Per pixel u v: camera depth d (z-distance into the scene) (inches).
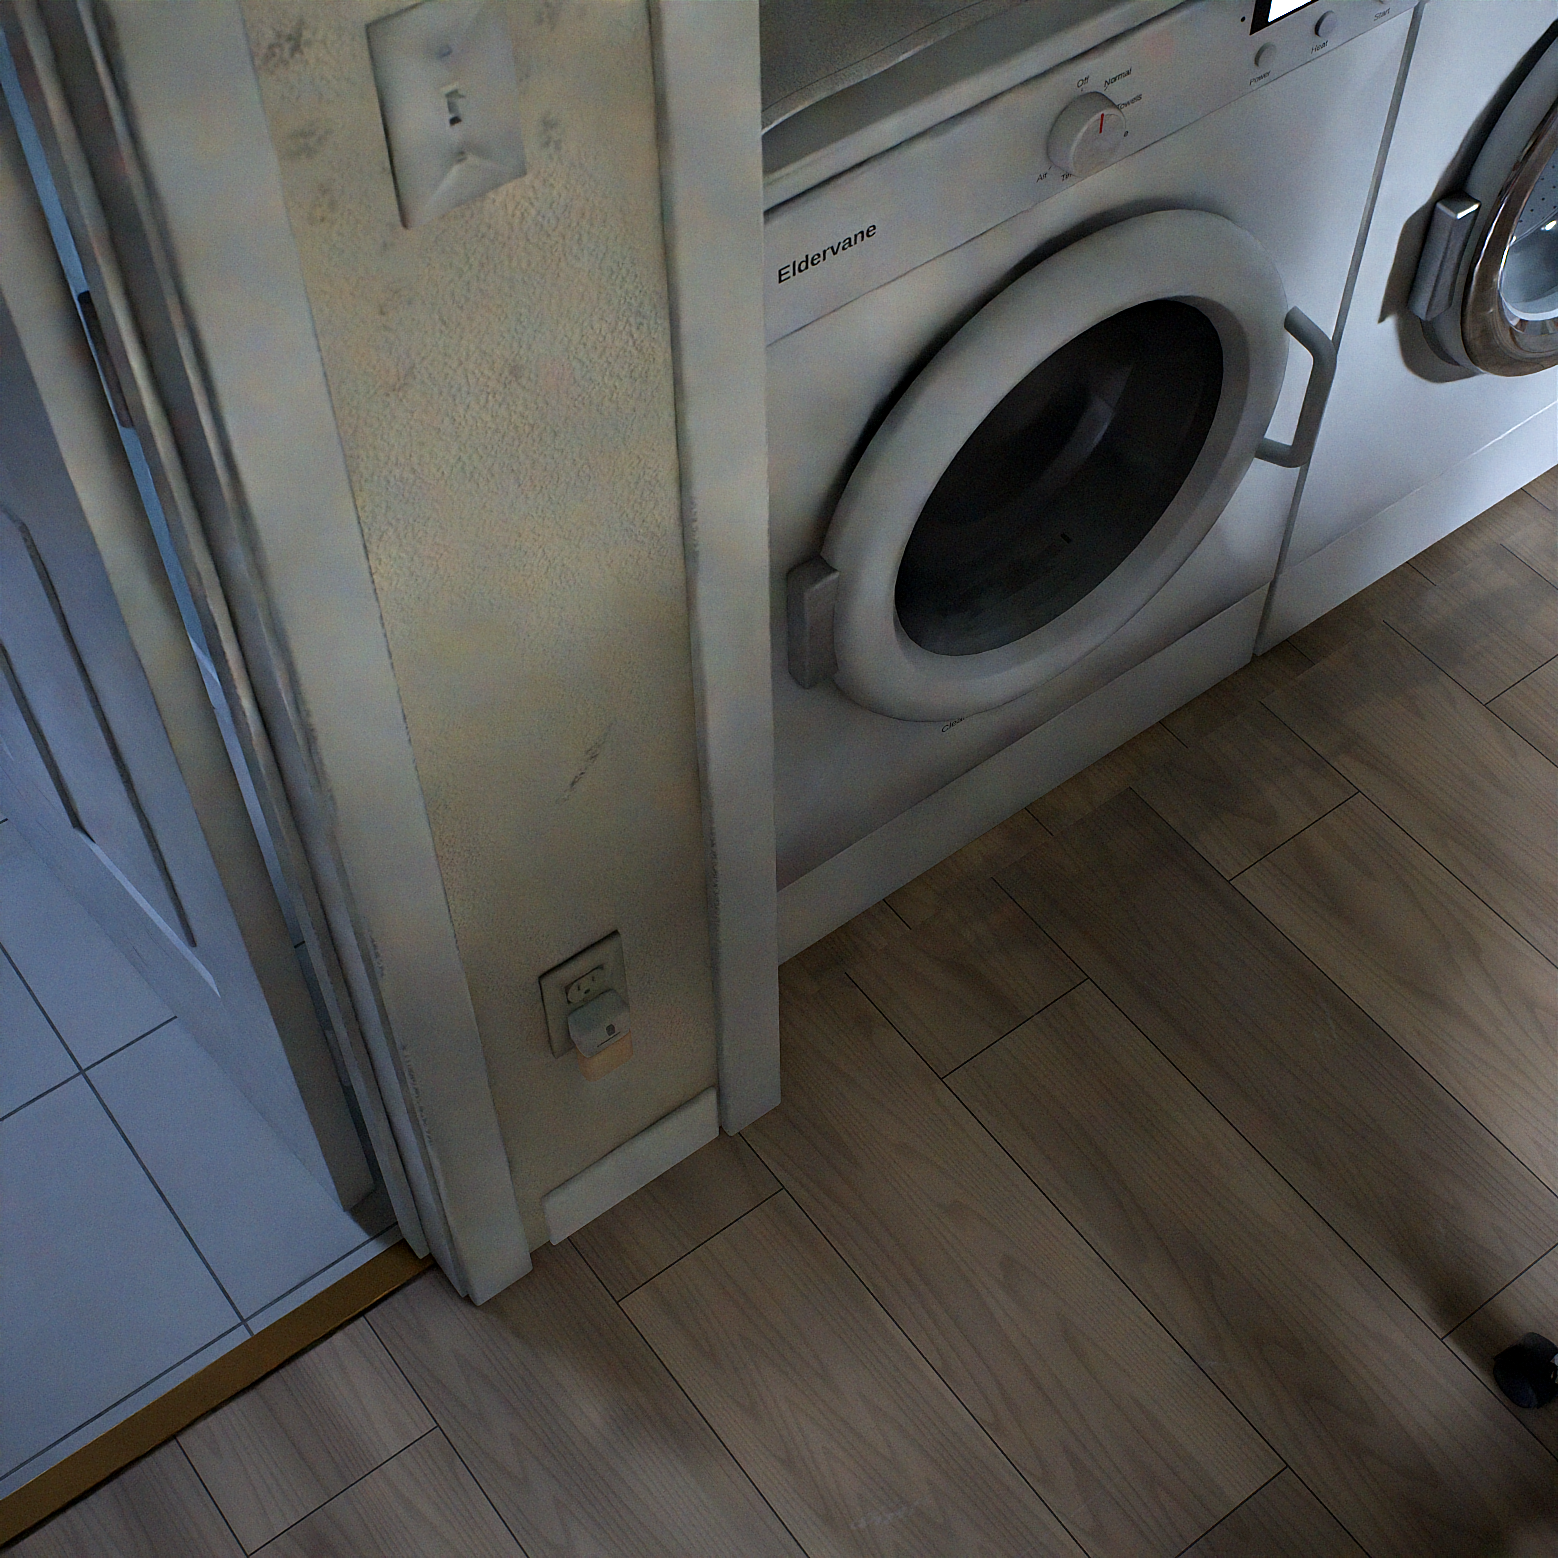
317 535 47.44
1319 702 92.72
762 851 68.52
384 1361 76.32
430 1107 66.28
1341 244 74.68
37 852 87.76
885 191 58.05
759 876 69.45
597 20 43.76
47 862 87.17
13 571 60.84
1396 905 86.89
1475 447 92.41
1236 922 86.47
